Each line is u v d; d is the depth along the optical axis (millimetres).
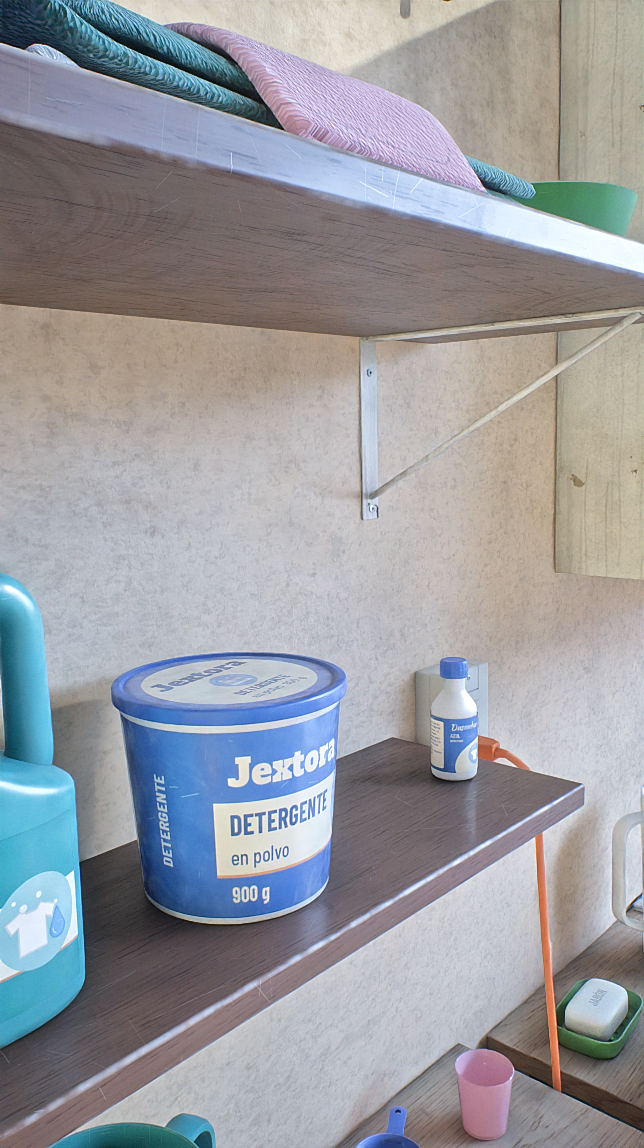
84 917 580
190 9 674
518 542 1061
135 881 626
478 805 739
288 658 662
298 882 577
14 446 599
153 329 671
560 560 1116
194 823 554
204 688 587
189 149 295
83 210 350
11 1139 403
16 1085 430
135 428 666
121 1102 702
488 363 989
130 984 507
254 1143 813
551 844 1173
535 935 1160
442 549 953
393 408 878
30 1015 462
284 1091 837
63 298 565
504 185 544
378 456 867
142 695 574
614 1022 1059
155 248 423
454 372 946
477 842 673
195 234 396
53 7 296
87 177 306
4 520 598
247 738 542
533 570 1090
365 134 408
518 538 1060
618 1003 1073
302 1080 854
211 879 560
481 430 989
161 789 559
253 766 547
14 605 475
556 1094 953
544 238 455
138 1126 615
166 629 700
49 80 258
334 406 818
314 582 816
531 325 742
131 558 672
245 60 378
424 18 869
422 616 937
